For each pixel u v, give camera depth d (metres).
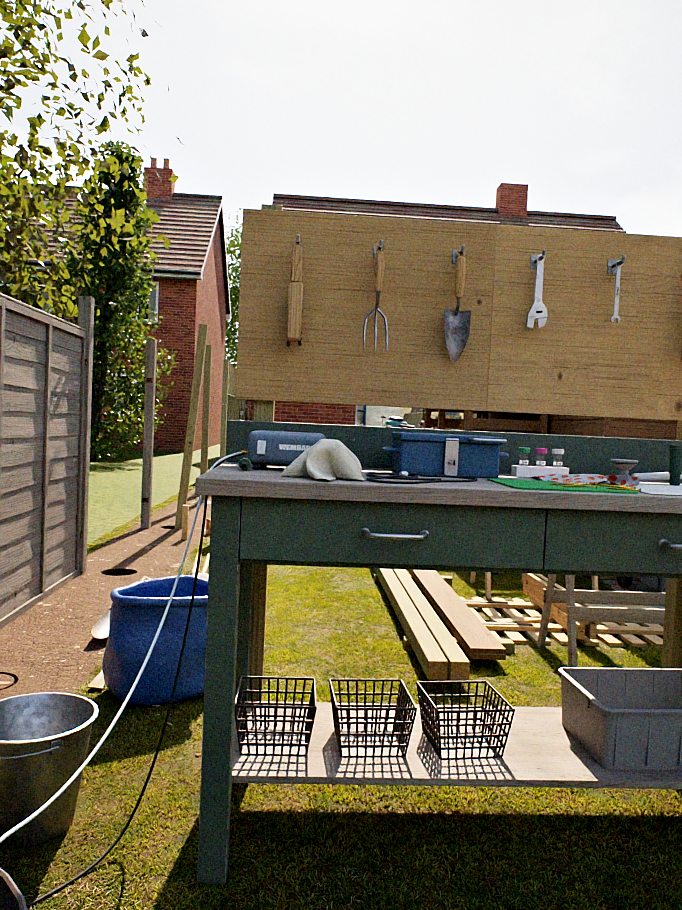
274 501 1.514
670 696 2.009
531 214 23.521
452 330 2.049
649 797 2.004
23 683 2.622
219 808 1.538
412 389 2.081
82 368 4.310
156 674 2.441
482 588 4.542
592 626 3.375
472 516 1.542
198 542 5.724
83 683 2.649
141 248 14.360
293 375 2.058
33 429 3.590
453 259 2.068
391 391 2.077
